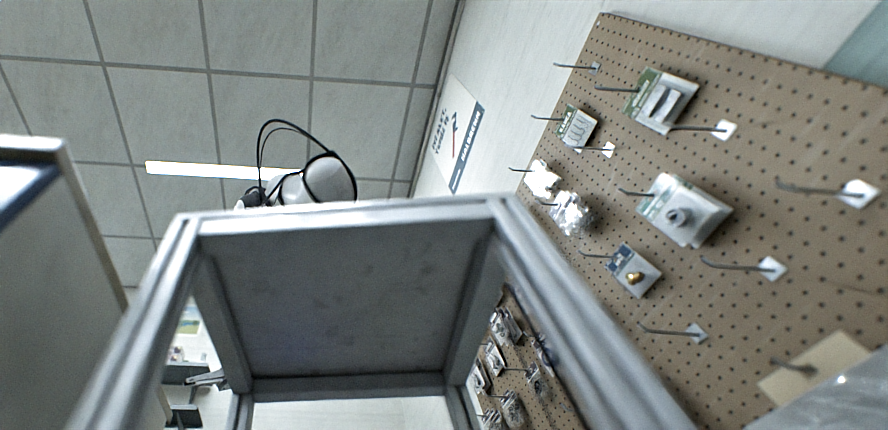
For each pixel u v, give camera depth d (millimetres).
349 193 837
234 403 740
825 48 556
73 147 2504
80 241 500
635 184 839
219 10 1998
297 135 2446
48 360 446
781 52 608
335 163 811
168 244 476
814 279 539
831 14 551
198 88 2257
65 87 2255
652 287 787
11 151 439
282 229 486
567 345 350
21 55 2142
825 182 532
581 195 1001
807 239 548
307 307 638
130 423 325
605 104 934
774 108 594
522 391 1223
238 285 604
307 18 2020
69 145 2495
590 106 983
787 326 566
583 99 1010
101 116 2368
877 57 505
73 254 486
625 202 863
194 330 3055
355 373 770
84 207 505
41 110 2344
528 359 1199
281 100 2301
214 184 2684
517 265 435
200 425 2449
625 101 875
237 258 566
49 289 442
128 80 2228
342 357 733
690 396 701
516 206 480
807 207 550
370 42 2094
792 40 595
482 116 1642
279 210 516
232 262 571
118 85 2247
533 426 1159
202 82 2234
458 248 552
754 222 614
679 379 723
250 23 2036
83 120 2385
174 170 2580
